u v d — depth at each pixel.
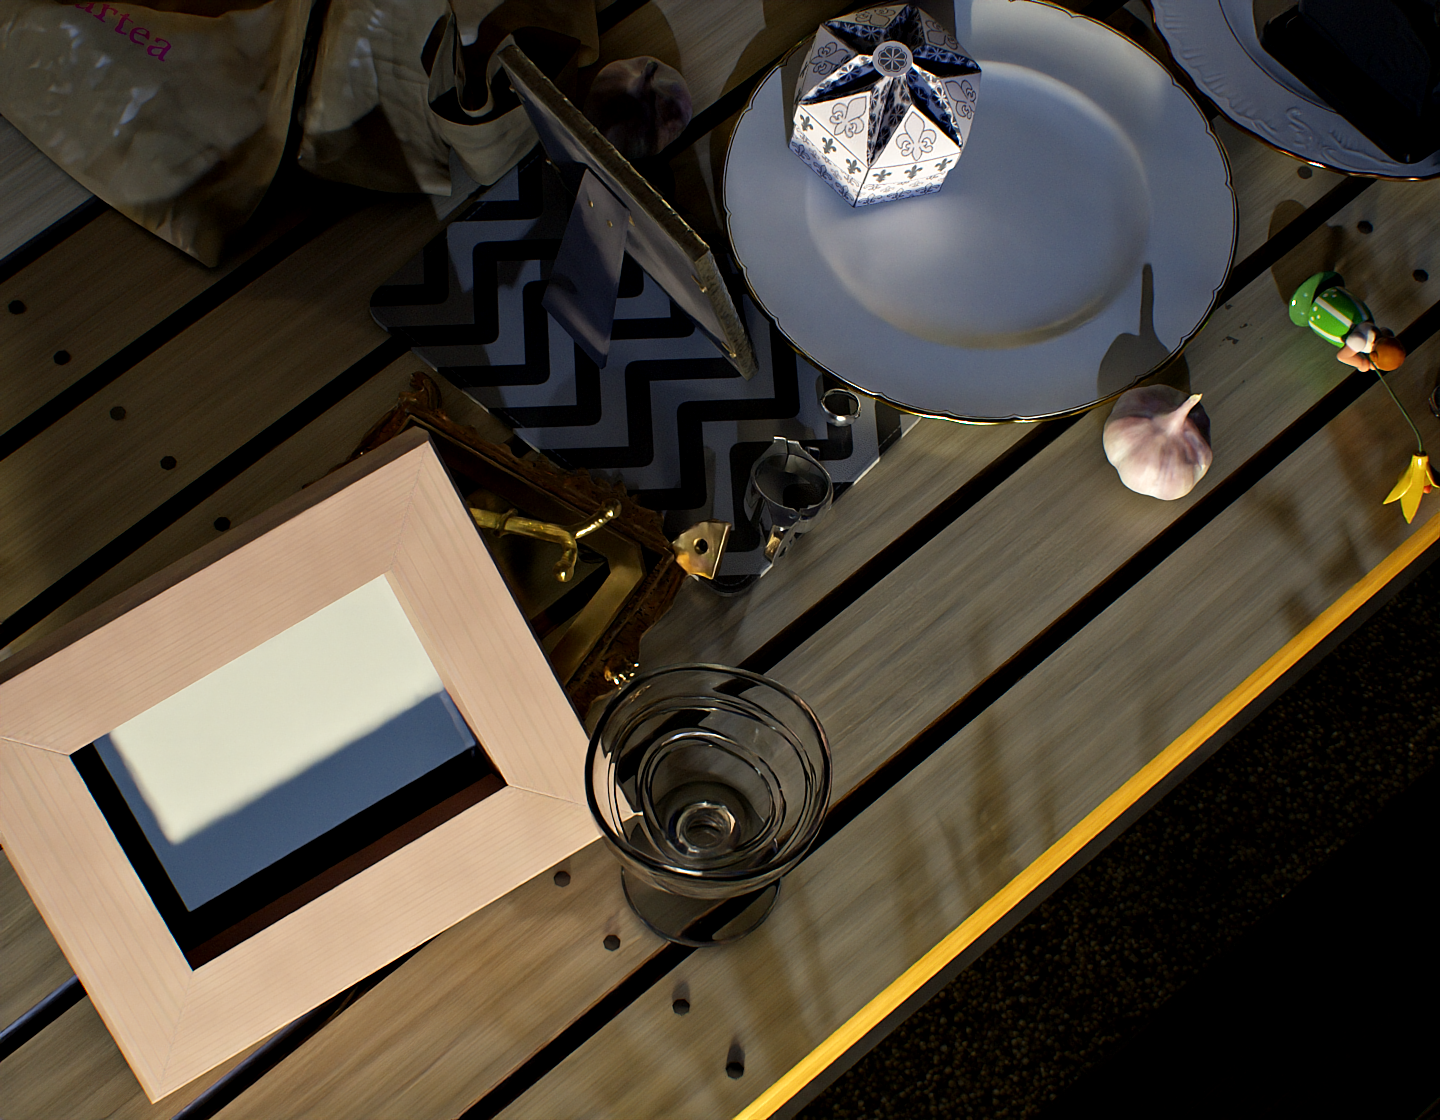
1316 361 1.861
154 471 1.809
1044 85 1.923
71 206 1.883
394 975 1.684
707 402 1.832
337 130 1.868
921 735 1.754
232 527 1.795
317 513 1.611
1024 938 2.513
